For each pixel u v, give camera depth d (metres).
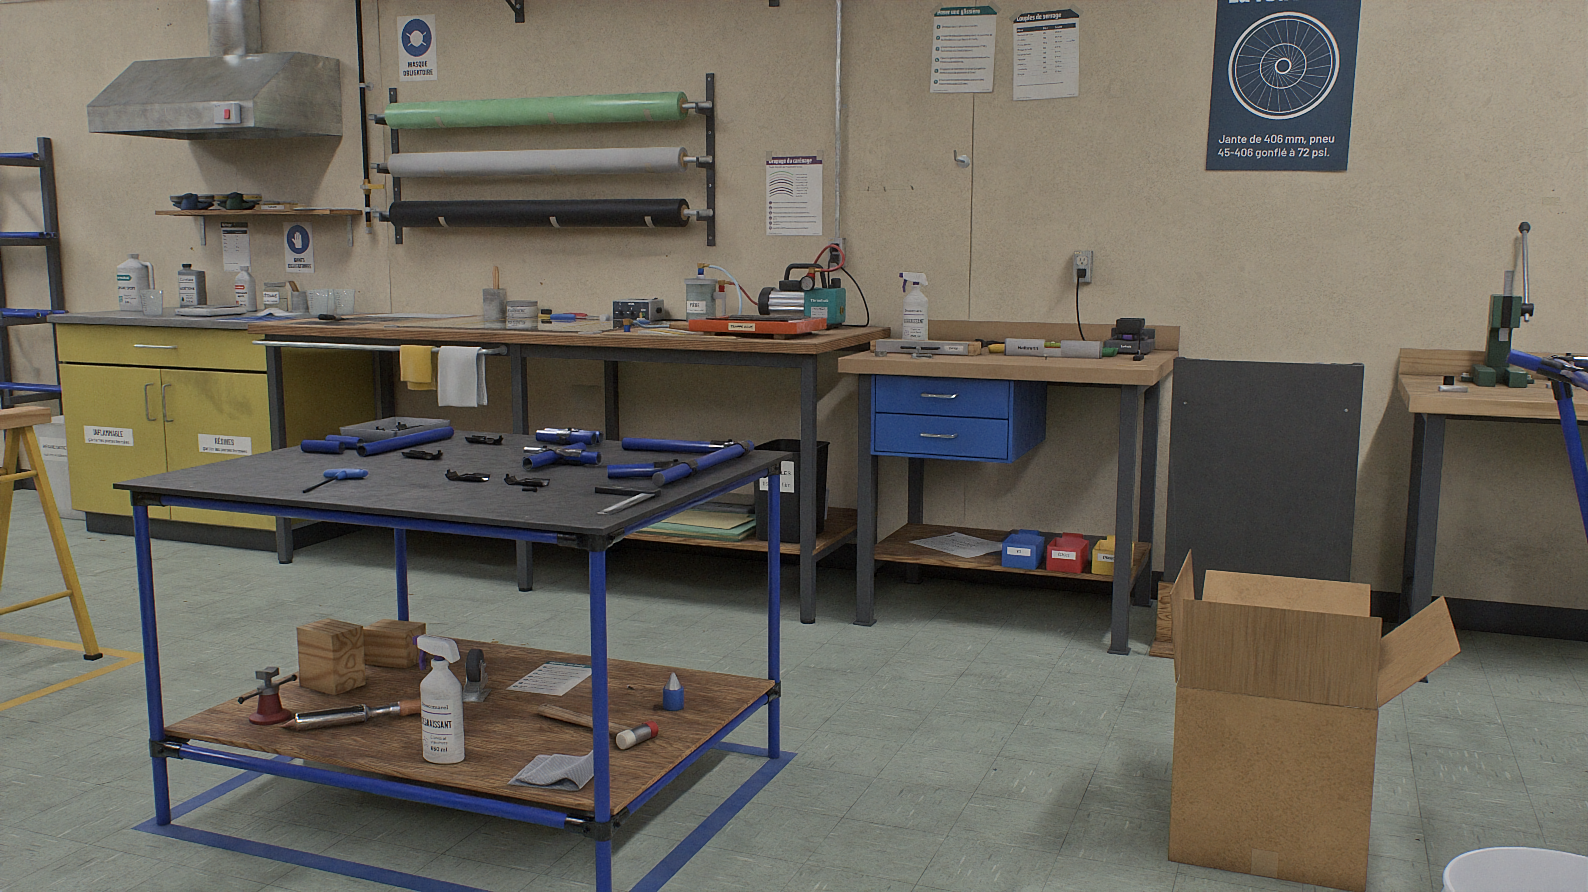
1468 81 4.002
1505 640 4.111
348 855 2.674
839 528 4.549
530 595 4.601
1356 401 3.745
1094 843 2.733
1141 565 4.276
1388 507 4.254
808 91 4.758
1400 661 2.605
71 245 6.153
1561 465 4.058
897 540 4.461
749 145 4.869
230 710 2.917
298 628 3.049
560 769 2.583
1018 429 4.049
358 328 4.686
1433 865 2.641
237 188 5.754
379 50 5.391
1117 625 3.960
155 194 5.926
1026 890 2.537
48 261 6.152
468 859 2.658
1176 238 4.372
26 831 2.778
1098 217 4.453
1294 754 2.536
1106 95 4.388
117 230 6.038
